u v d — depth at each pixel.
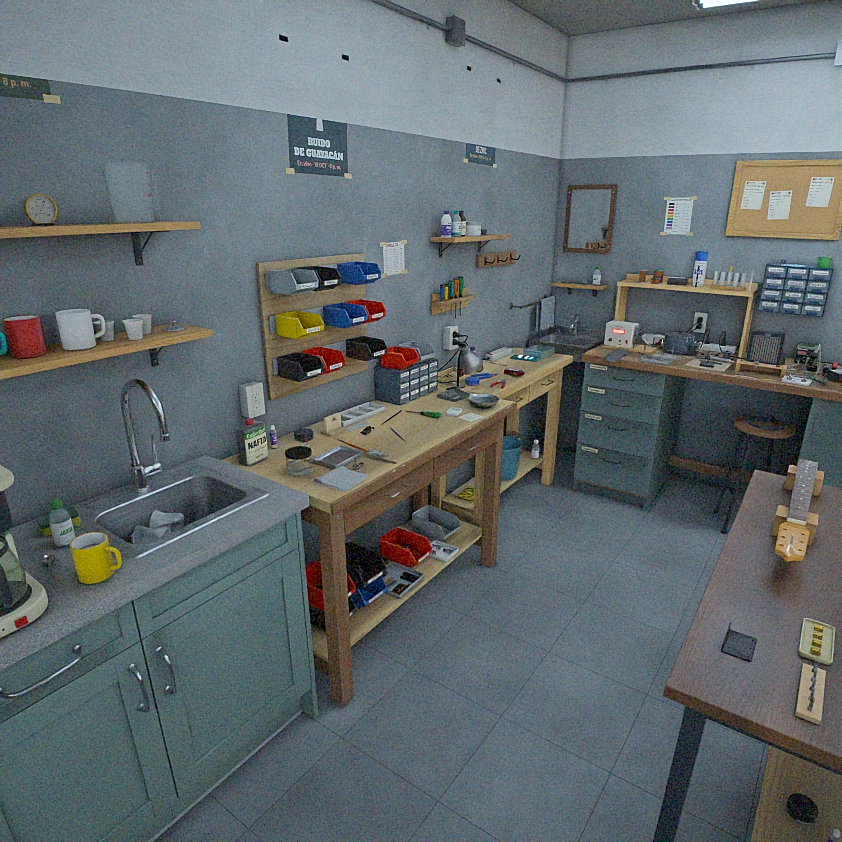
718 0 2.465
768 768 1.637
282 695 1.869
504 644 2.404
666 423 3.442
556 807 1.732
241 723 1.750
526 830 1.666
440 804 1.744
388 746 1.939
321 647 2.131
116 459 1.730
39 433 1.536
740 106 3.099
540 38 3.227
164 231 1.539
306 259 2.155
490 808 1.731
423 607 2.630
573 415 4.220
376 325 2.589
